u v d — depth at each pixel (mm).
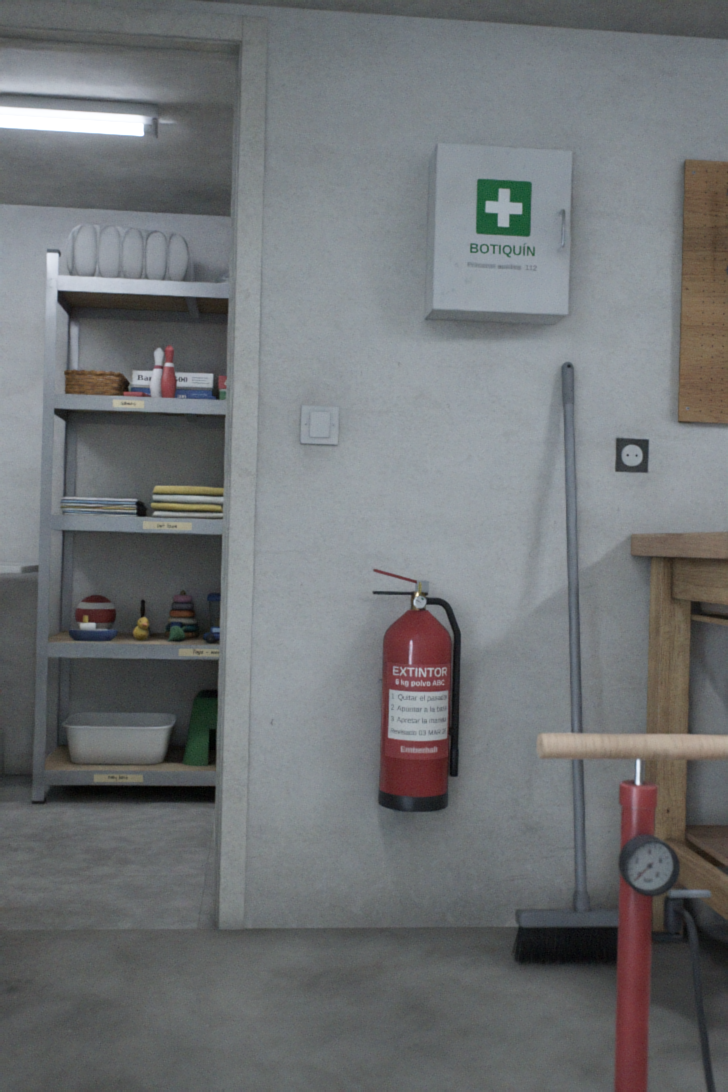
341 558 2407
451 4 2362
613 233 2465
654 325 2474
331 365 2405
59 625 3848
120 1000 1997
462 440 2433
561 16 2402
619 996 1260
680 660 2368
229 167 3426
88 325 3896
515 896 2445
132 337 3911
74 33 2353
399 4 2368
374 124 2414
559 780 2454
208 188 3635
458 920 2433
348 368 2408
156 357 3611
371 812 2414
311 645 2401
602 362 2463
